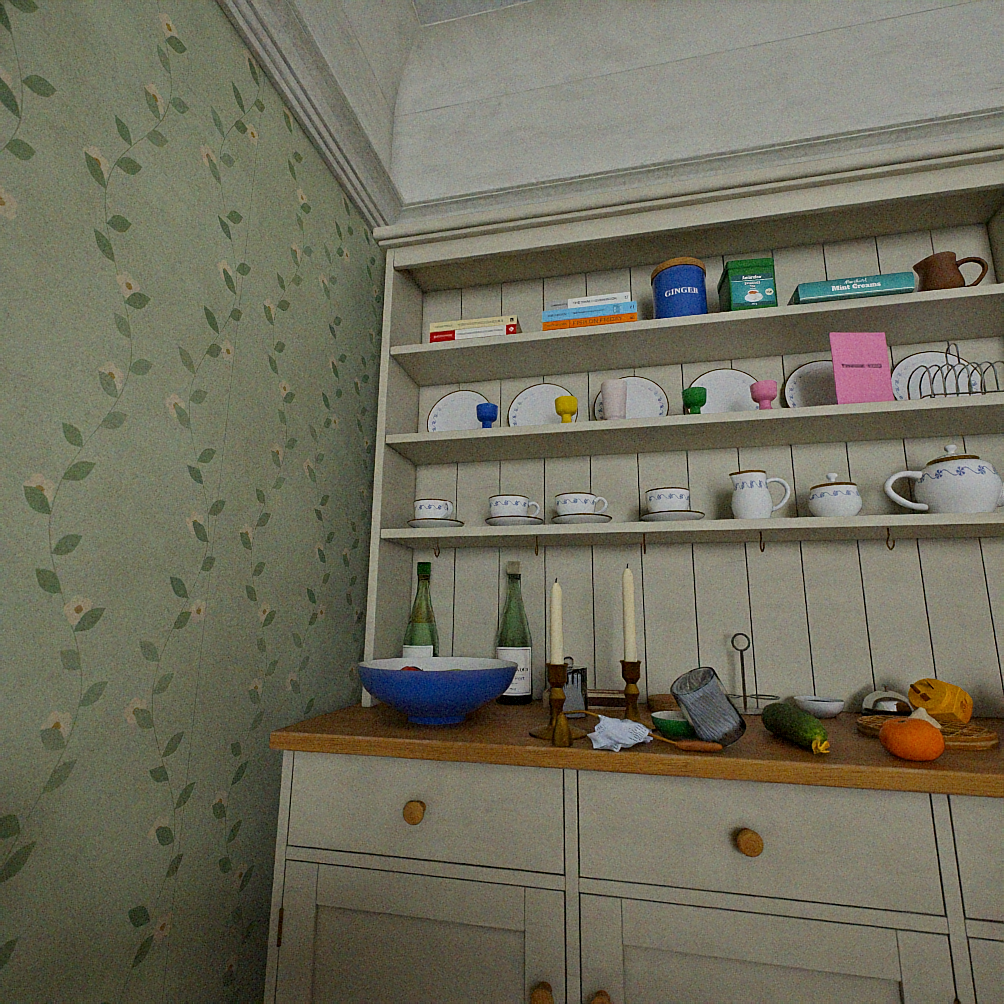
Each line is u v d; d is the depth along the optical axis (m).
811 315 1.068
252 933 0.925
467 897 0.773
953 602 1.071
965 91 1.291
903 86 1.325
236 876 0.893
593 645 1.202
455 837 0.792
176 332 0.811
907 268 1.210
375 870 0.808
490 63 1.571
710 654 1.147
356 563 1.325
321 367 1.200
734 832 0.718
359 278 1.391
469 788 0.801
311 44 1.060
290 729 0.876
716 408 1.225
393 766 0.830
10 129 0.597
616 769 0.745
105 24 0.714
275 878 0.837
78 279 0.666
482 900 0.768
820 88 1.371
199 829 0.821
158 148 0.790
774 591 1.144
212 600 0.862
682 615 1.174
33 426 0.610
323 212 1.231
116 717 0.695
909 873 0.670
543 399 1.330
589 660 1.197
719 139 1.403
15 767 0.580
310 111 1.145
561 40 1.518
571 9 1.466
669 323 1.114
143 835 0.728
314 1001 0.798
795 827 0.705
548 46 1.530
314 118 1.161
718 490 1.207
